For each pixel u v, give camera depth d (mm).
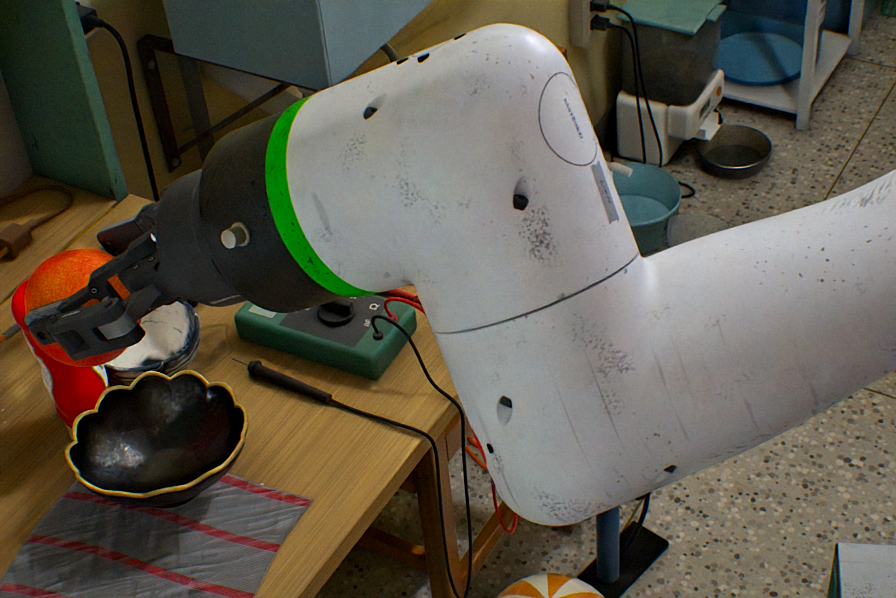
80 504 1155
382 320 1253
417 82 621
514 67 608
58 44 1364
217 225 694
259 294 708
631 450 632
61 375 1134
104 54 1584
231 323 1312
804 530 2178
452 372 658
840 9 3215
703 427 636
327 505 1135
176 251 732
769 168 2884
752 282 638
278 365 1264
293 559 1096
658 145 2798
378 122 628
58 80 1400
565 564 2168
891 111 3002
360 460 1169
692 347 629
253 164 681
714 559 2151
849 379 652
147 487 1142
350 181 637
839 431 2327
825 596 2082
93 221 1452
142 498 1078
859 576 1219
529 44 617
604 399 625
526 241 611
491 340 626
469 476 2320
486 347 629
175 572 1094
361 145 632
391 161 622
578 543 2196
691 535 2190
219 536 1118
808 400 648
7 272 1398
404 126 617
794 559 2138
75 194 1489
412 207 623
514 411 633
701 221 2772
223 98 1799
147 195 1722
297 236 665
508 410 639
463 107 604
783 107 2975
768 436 659
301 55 1490
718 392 631
